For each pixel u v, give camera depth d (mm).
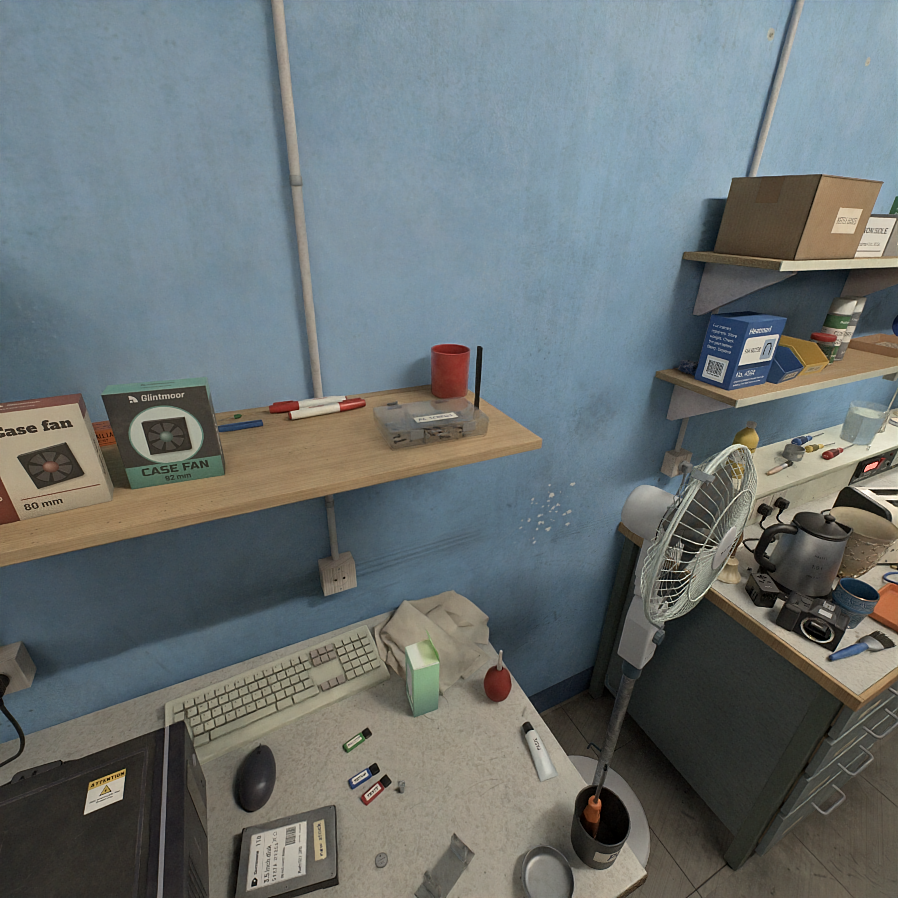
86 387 730
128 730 920
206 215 708
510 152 876
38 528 526
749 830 1325
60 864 595
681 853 1444
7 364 675
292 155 709
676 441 1497
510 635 1526
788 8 1020
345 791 835
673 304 1236
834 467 1618
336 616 1155
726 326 1148
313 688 987
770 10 1001
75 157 620
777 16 1015
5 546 497
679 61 955
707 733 1426
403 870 738
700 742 1457
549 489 1317
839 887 1382
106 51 593
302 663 1042
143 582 900
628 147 984
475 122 827
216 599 986
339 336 874
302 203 742
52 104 591
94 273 677
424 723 950
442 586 1283
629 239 1083
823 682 1042
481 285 962
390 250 851
